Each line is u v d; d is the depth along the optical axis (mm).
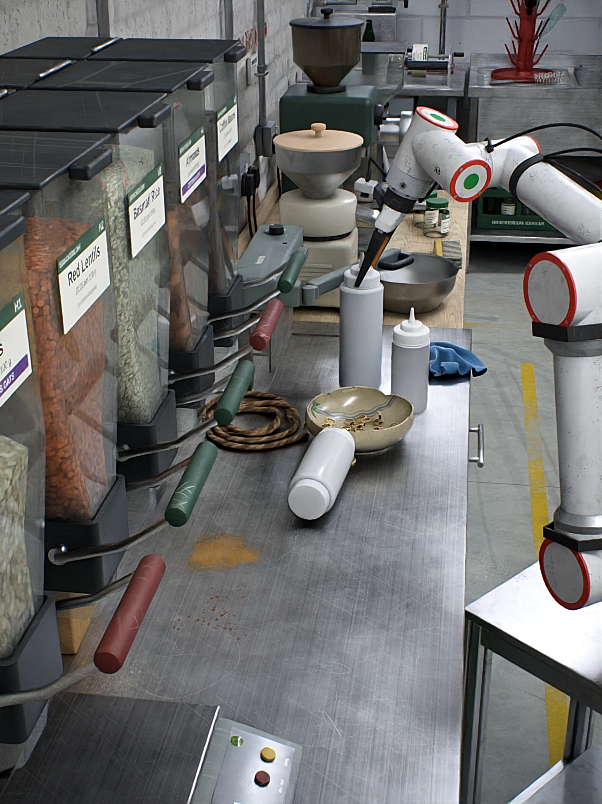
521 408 4156
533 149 1937
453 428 2056
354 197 2659
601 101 5074
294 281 1472
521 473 3712
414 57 5206
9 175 831
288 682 1418
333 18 2916
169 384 1333
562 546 1691
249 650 1477
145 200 1089
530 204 1866
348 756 1300
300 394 2182
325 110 2909
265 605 1566
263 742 1267
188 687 1411
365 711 1369
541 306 1622
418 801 1237
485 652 1905
